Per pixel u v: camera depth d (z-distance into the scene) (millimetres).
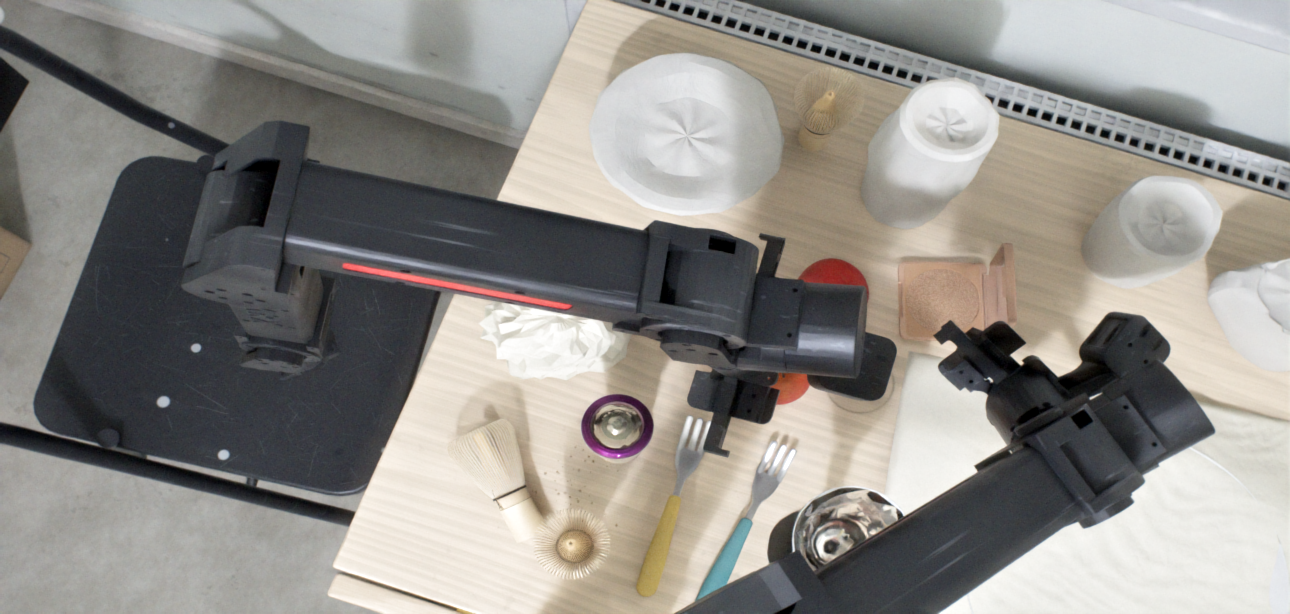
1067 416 732
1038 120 1166
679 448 1039
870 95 1130
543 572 1013
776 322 731
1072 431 728
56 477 1745
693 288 682
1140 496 1022
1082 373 862
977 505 678
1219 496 1021
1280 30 975
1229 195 1114
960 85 936
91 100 1893
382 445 1315
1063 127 1164
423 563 1012
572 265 667
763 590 605
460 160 1883
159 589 1709
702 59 1058
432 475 1031
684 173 1047
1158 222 1018
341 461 1310
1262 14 977
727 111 1059
